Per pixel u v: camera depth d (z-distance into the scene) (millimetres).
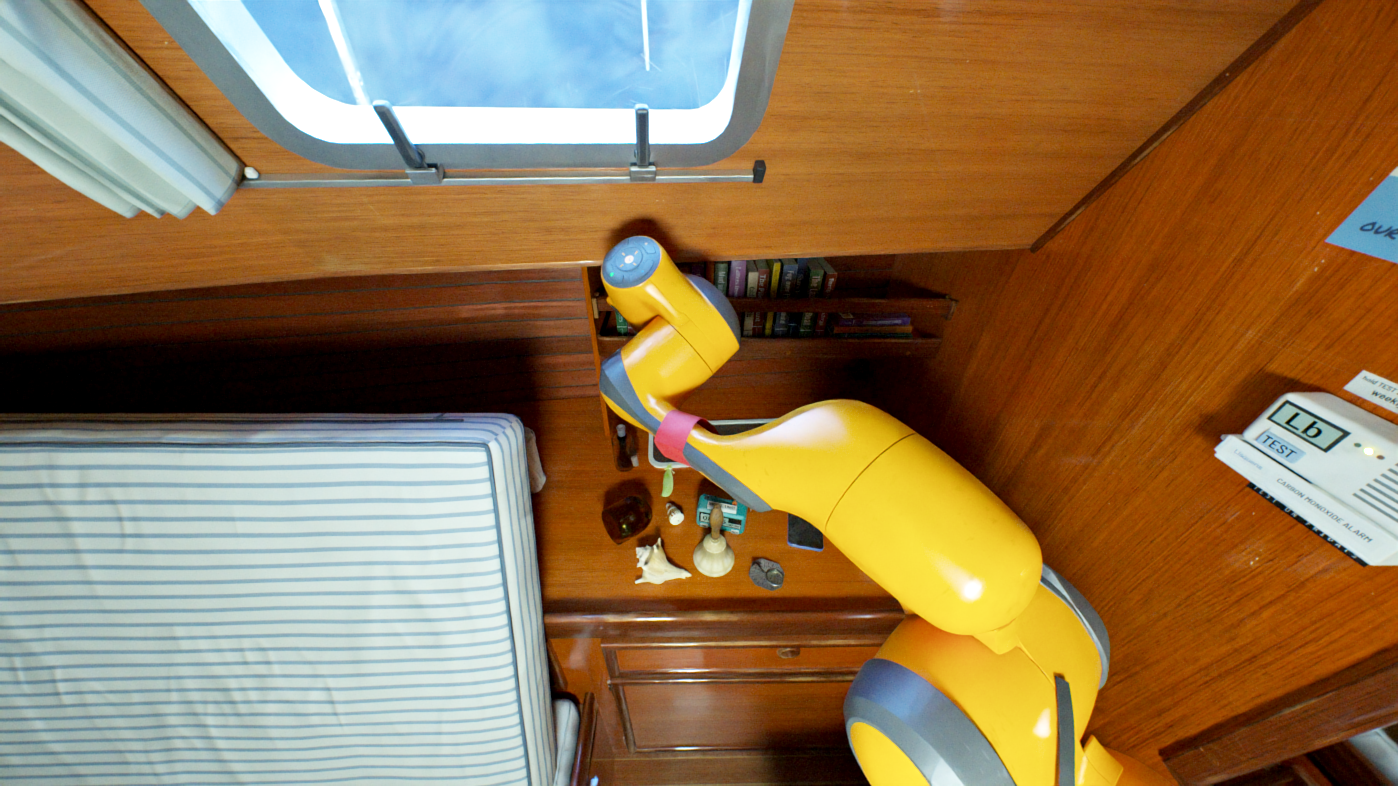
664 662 811
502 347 1155
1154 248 532
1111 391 586
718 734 1076
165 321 977
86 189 336
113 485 490
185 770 598
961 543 253
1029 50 413
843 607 763
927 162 524
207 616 533
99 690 556
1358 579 371
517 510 567
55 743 579
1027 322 729
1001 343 789
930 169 535
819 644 761
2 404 969
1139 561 549
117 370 1000
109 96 298
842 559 840
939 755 232
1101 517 599
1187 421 497
